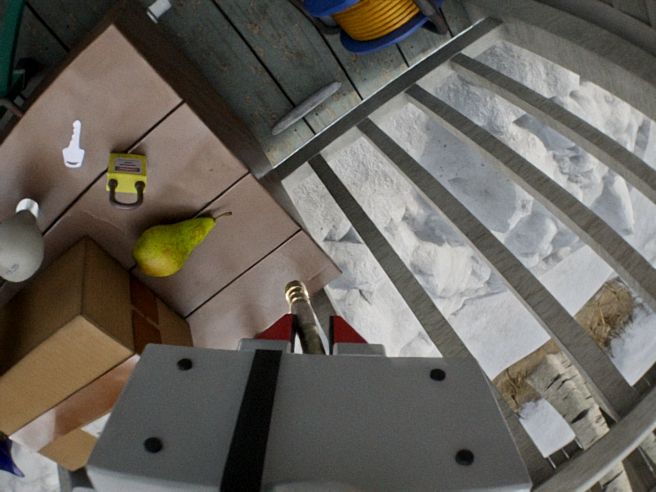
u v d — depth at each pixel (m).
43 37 0.706
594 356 0.454
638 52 0.613
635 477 2.904
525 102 0.732
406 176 0.777
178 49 0.785
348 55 0.990
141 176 0.409
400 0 0.684
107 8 0.735
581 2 0.729
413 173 0.767
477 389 0.163
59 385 0.416
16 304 0.453
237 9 0.841
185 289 0.568
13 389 0.394
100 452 0.121
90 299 0.404
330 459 0.130
